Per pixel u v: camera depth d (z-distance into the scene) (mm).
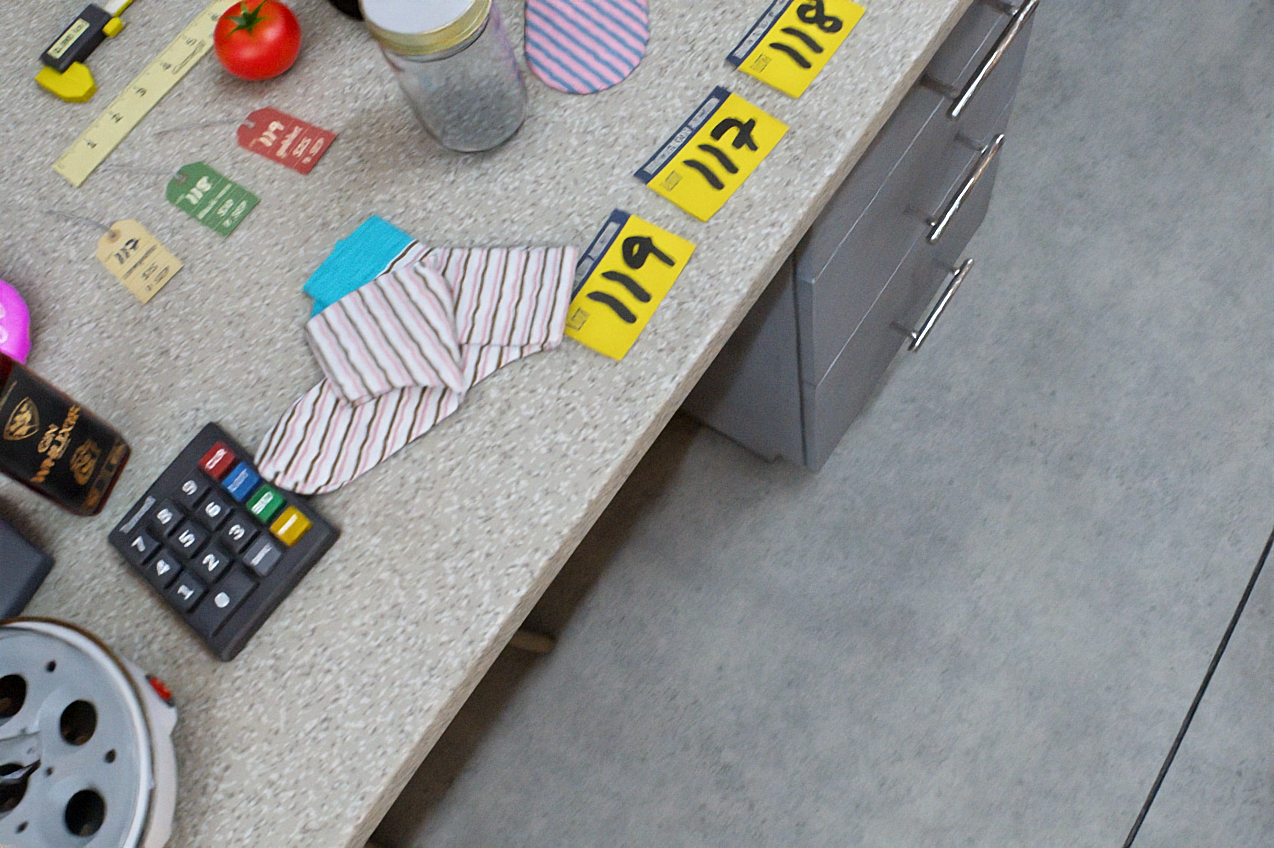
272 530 591
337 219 696
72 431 570
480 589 596
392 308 653
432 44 615
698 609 1336
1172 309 1507
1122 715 1282
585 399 643
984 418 1440
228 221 694
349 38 758
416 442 632
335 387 633
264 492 599
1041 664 1307
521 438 633
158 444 631
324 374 650
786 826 1233
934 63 891
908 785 1251
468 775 1255
